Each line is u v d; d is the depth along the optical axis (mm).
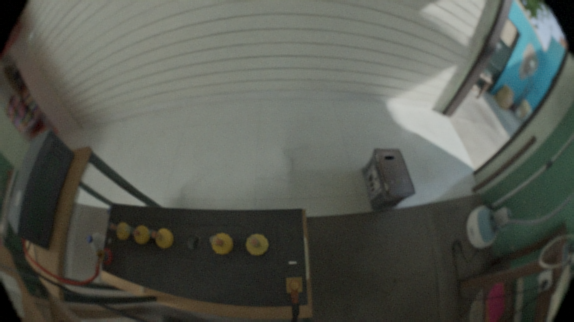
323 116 1415
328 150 1250
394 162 943
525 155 551
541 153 380
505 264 540
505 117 1839
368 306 752
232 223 352
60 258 167
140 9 672
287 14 916
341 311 749
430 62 1112
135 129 1365
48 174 195
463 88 1165
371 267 864
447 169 1189
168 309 702
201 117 1407
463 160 1243
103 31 669
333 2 834
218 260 313
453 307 648
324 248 929
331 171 1168
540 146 386
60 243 182
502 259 622
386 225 984
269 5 857
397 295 766
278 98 1517
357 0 802
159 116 1435
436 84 1295
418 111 1528
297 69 1289
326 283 832
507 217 637
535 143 436
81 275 654
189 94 1400
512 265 524
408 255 882
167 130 1343
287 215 363
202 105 1484
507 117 1864
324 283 832
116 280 531
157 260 300
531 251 343
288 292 267
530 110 1693
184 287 279
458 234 912
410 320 671
